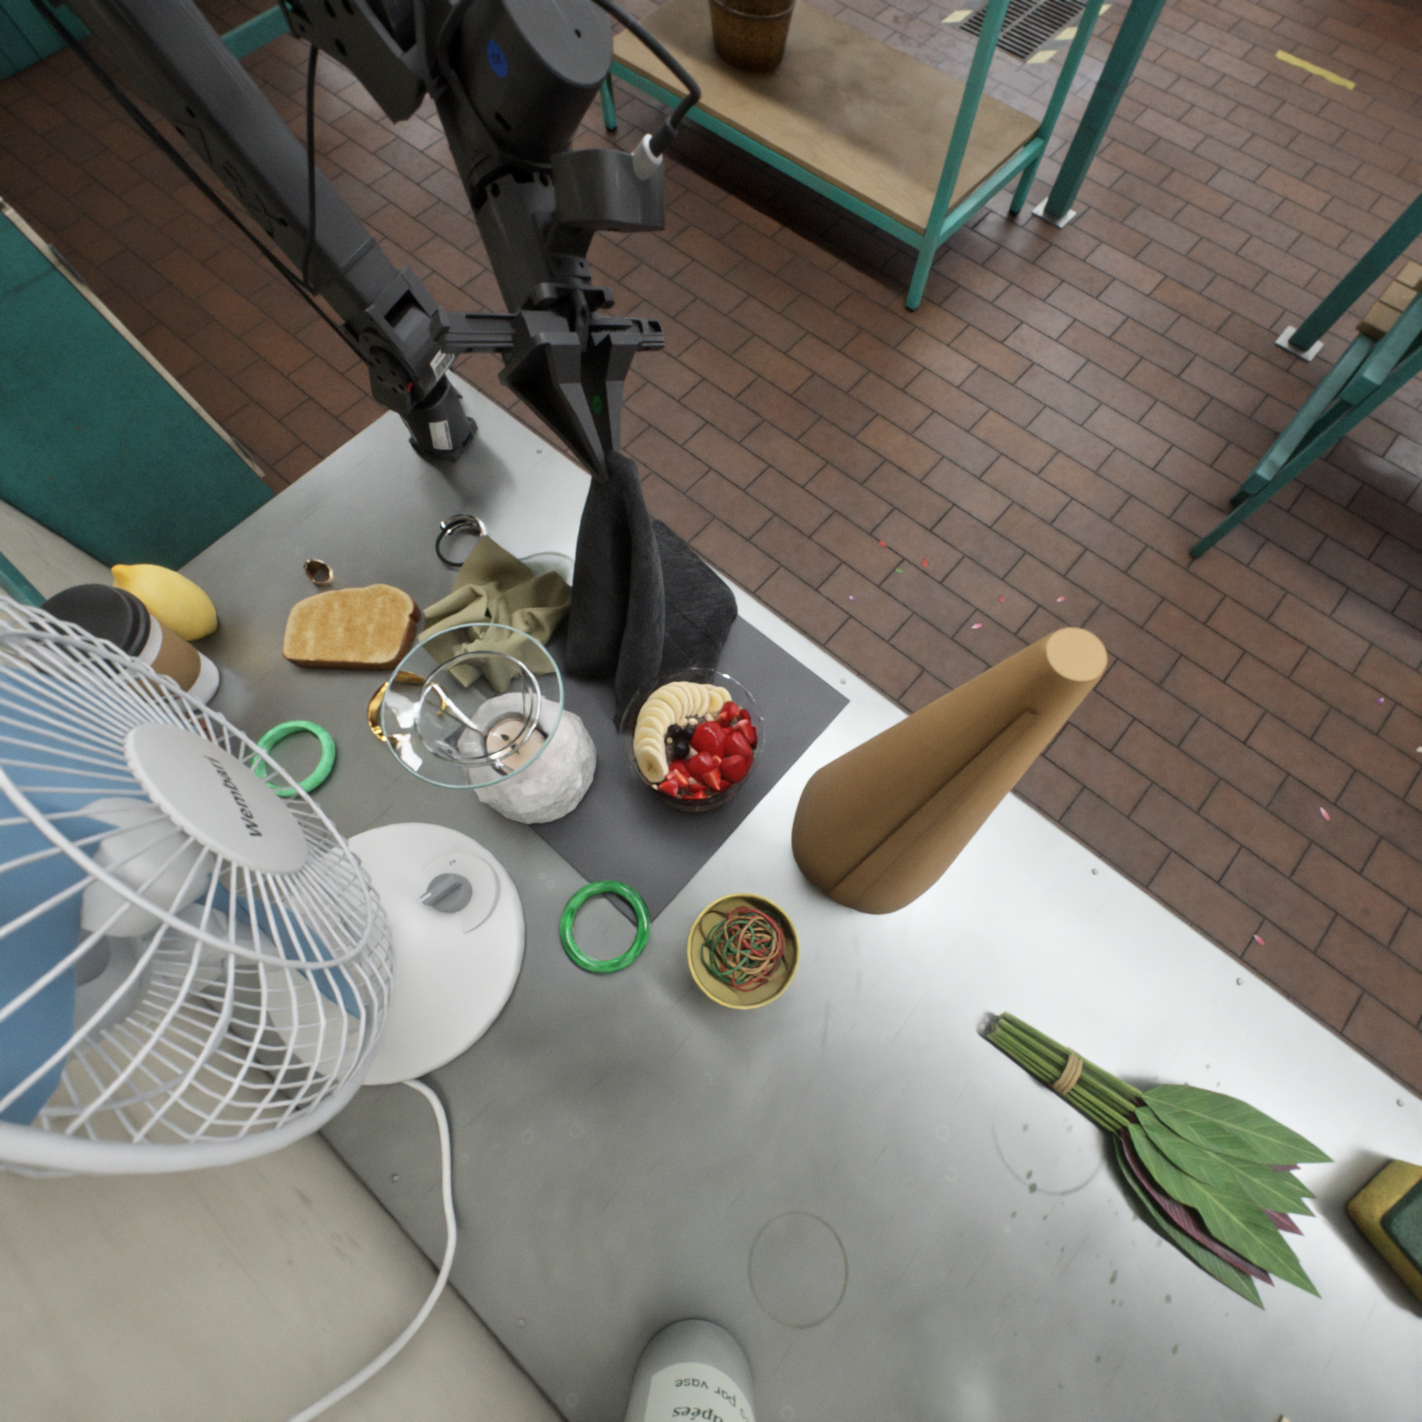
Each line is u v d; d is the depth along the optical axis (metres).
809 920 0.491
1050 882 0.500
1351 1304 0.419
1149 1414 0.401
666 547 0.584
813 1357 0.410
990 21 1.290
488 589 0.564
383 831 0.496
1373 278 1.626
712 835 0.507
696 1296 0.419
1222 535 1.534
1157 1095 0.435
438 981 0.449
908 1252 0.427
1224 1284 0.422
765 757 0.527
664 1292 0.420
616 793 0.518
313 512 0.602
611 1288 0.421
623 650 0.476
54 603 0.458
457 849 0.489
